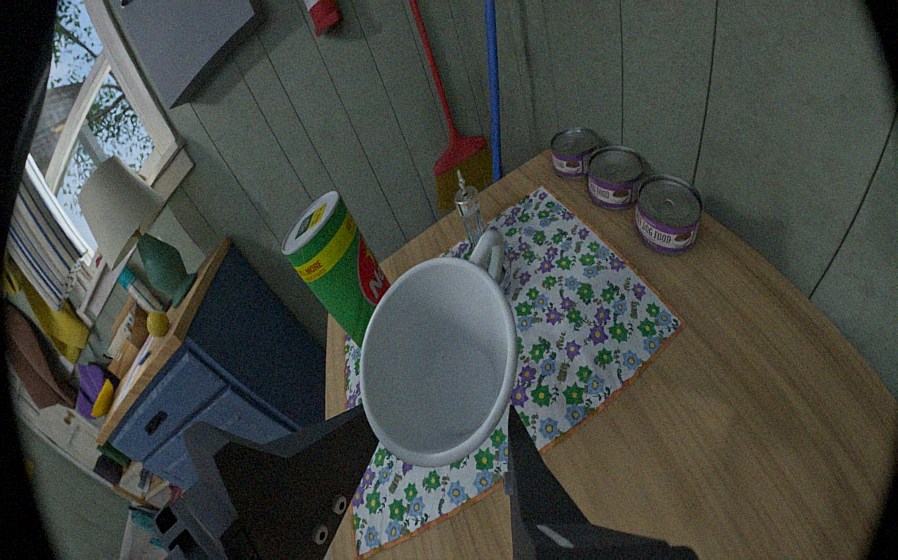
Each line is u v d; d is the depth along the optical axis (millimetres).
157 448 592
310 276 197
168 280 534
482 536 182
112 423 432
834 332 117
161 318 461
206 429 53
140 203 424
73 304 485
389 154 893
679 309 218
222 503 51
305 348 1039
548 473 63
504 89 743
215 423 631
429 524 199
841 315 120
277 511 61
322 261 193
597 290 270
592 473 179
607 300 258
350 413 100
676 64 243
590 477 178
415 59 764
